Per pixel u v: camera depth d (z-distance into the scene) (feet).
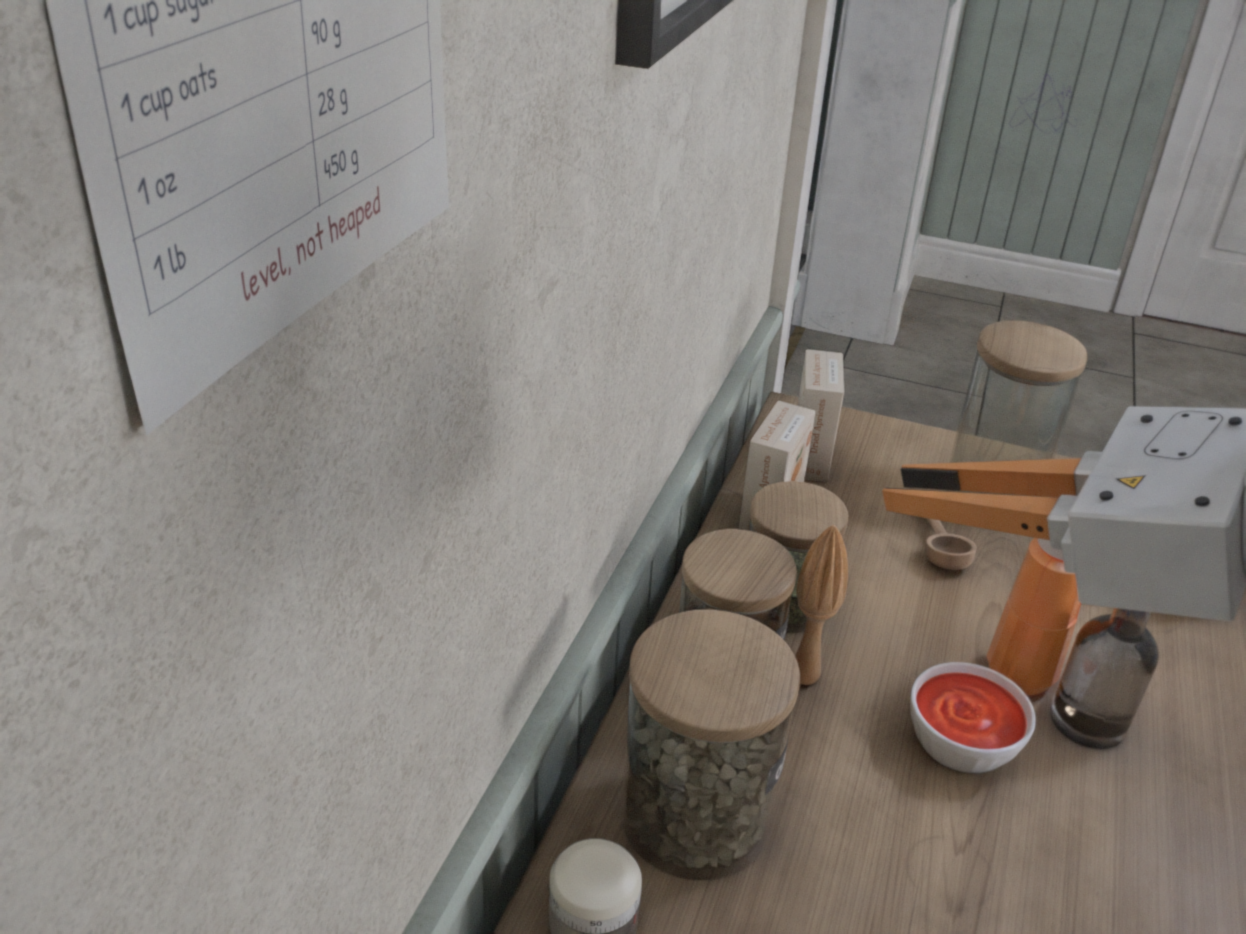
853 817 2.933
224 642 1.426
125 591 1.220
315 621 1.638
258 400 1.375
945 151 11.869
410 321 1.701
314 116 1.335
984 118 11.561
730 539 3.141
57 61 0.968
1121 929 2.694
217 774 1.481
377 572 1.793
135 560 1.225
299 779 1.703
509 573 2.384
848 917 2.694
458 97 1.677
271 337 1.370
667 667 2.591
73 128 0.996
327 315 1.478
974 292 12.366
